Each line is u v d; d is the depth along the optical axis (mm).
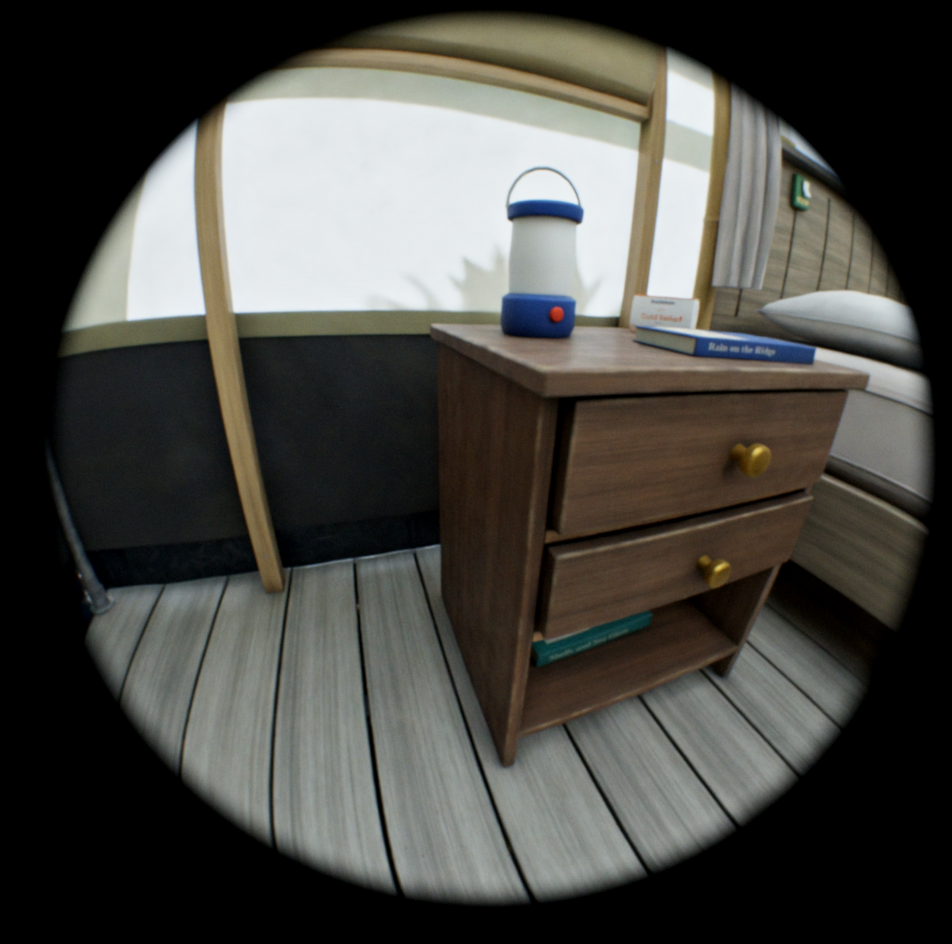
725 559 456
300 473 793
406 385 790
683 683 645
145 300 587
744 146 634
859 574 577
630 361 321
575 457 316
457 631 704
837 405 425
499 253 757
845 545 602
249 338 670
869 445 580
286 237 622
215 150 493
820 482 641
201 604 757
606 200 782
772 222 654
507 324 474
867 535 564
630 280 834
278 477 781
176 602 753
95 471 647
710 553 438
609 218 800
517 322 462
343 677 637
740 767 496
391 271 705
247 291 638
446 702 607
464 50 547
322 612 772
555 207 406
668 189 817
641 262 804
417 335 765
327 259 656
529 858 403
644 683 556
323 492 827
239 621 728
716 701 608
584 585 381
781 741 526
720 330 888
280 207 601
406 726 565
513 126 664
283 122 549
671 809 452
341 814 438
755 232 670
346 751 520
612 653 609
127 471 670
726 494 405
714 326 877
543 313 449
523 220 427
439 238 714
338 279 675
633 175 779
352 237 658
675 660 595
